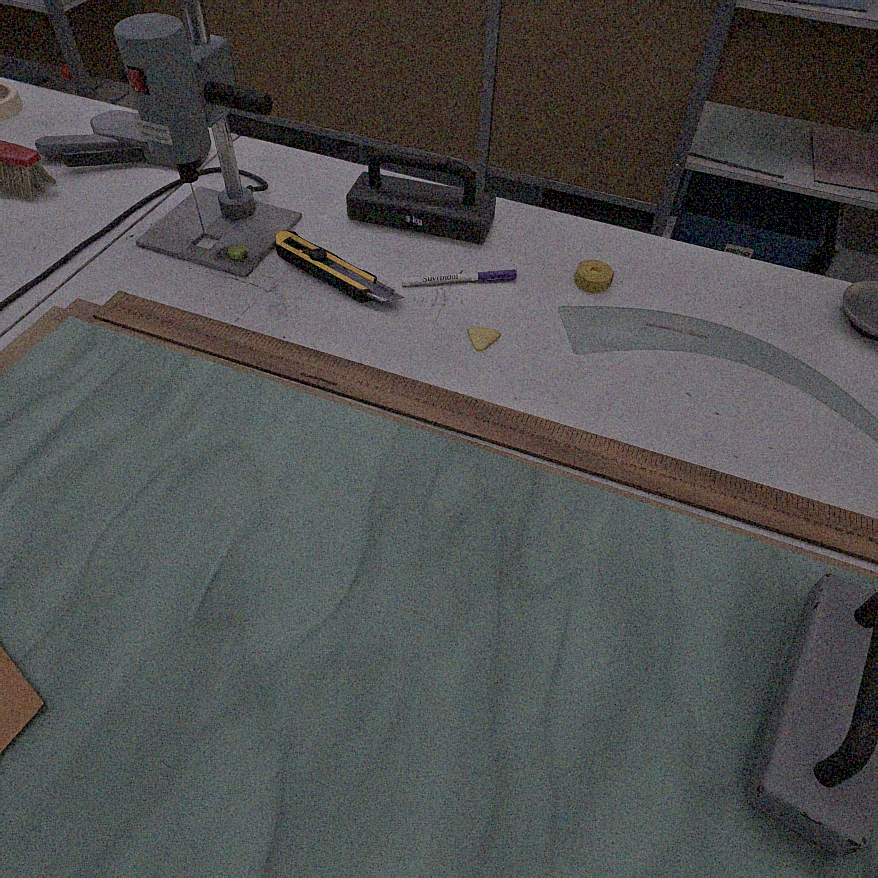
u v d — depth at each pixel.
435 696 0.552
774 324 0.878
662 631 0.593
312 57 2.452
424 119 2.460
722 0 1.542
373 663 0.569
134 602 0.599
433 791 0.510
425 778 0.515
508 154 2.435
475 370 0.814
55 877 0.471
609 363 0.827
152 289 0.891
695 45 1.984
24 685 0.547
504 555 0.637
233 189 0.959
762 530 0.684
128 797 0.503
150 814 0.496
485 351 0.834
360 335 0.847
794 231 2.180
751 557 0.641
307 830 0.493
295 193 1.038
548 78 2.201
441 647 0.579
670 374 0.817
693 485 0.709
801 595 0.619
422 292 0.901
